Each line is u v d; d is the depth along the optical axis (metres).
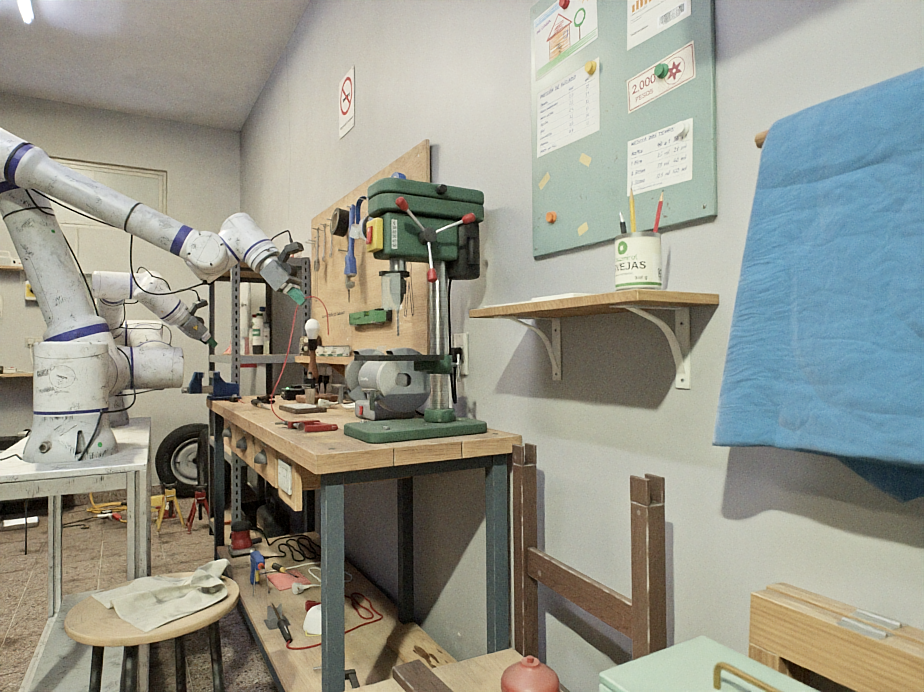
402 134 2.103
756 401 0.805
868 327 0.687
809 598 0.827
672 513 1.073
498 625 1.460
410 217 1.450
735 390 0.823
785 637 0.800
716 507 0.994
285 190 3.600
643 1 1.115
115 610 1.156
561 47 1.323
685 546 1.049
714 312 0.997
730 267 0.971
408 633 1.825
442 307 1.518
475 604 1.670
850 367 0.704
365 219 2.119
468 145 1.704
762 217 0.802
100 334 1.641
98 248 4.460
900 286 0.659
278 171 3.760
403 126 2.096
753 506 0.936
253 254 1.737
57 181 1.499
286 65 3.578
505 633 1.469
